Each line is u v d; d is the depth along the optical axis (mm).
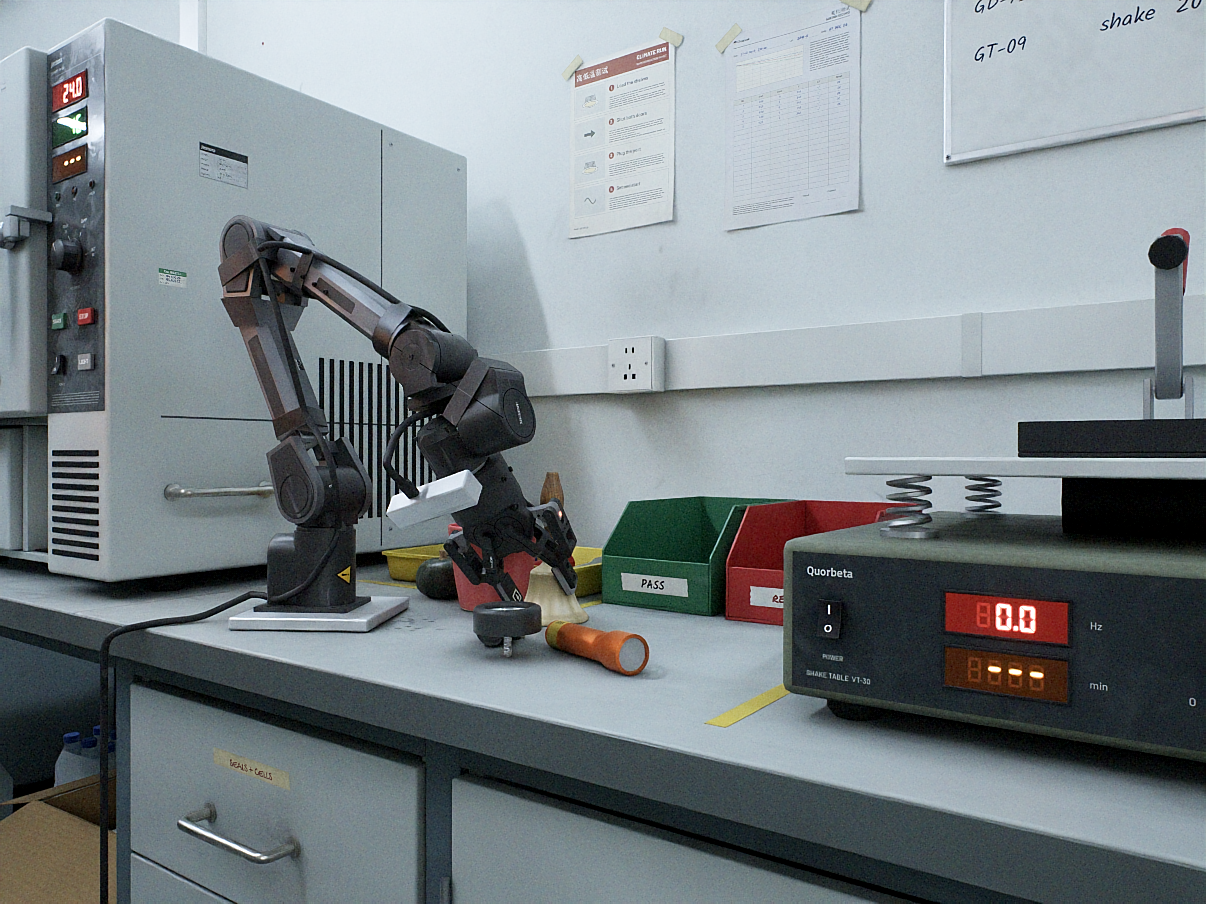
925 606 543
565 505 1538
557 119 1546
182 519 1127
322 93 1919
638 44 1448
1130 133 1048
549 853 648
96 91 1061
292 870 836
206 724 919
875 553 562
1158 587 473
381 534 1391
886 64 1214
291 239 961
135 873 1004
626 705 629
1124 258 1052
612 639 718
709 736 560
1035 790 471
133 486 1076
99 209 1058
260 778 864
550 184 1555
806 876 542
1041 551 520
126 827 1027
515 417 830
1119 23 1044
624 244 1465
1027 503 1114
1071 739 501
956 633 531
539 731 601
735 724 585
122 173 1063
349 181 1337
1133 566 481
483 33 1646
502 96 1619
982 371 1121
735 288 1348
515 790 680
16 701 2184
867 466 604
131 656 915
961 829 443
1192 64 1002
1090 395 1073
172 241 1114
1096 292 1069
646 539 1137
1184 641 466
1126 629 481
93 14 2508
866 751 532
